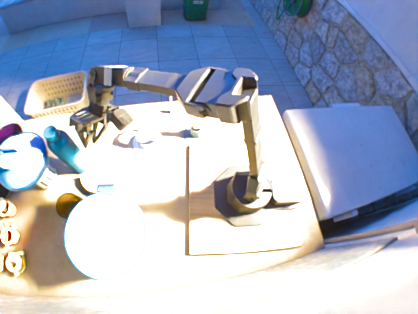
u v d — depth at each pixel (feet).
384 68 4.070
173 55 7.443
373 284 0.680
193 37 8.114
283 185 2.114
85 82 5.403
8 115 3.958
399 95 3.782
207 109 1.070
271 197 2.098
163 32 8.092
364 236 1.591
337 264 1.164
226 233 1.999
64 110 5.168
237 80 1.072
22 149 1.501
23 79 6.248
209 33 8.379
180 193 2.182
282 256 1.982
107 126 1.821
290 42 7.763
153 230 1.973
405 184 2.776
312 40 6.465
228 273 1.860
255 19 9.503
